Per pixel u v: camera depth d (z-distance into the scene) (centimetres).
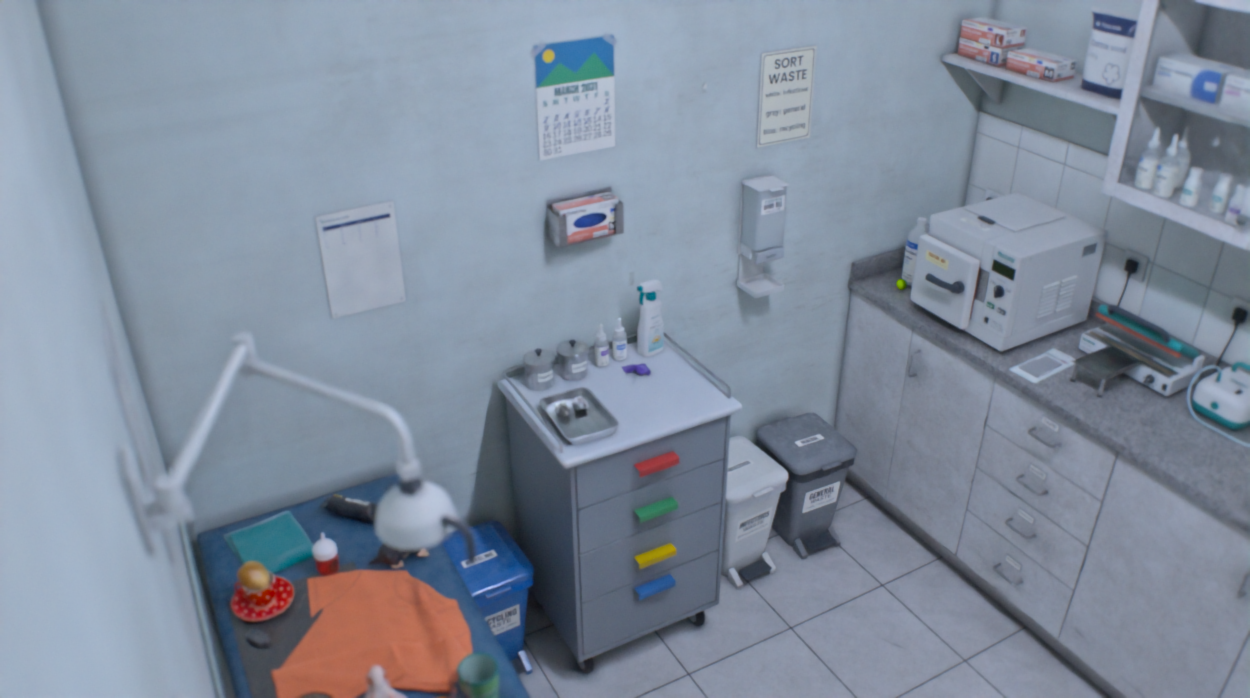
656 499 281.0
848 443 344.9
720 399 280.4
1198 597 248.6
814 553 354.9
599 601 288.8
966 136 347.4
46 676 51.2
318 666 221.0
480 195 266.1
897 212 347.1
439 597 242.8
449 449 298.4
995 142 341.4
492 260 276.8
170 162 223.5
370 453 285.4
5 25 121.2
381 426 283.2
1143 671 270.6
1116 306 286.4
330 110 236.4
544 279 287.9
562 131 269.0
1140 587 265.4
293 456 273.5
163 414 249.4
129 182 221.0
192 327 243.3
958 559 343.3
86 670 63.2
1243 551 233.7
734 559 340.7
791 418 359.6
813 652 313.5
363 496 278.5
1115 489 266.0
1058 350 303.2
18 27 140.0
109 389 144.8
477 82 251.4
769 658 311.9
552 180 274.7
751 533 337.8
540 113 263.5
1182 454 253.8
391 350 273.8
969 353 303.9
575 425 269.8
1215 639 246.4
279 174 237.2
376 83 238.9
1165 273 292.9
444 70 245.8
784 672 306.6
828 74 304.9
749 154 303.8
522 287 285.5
